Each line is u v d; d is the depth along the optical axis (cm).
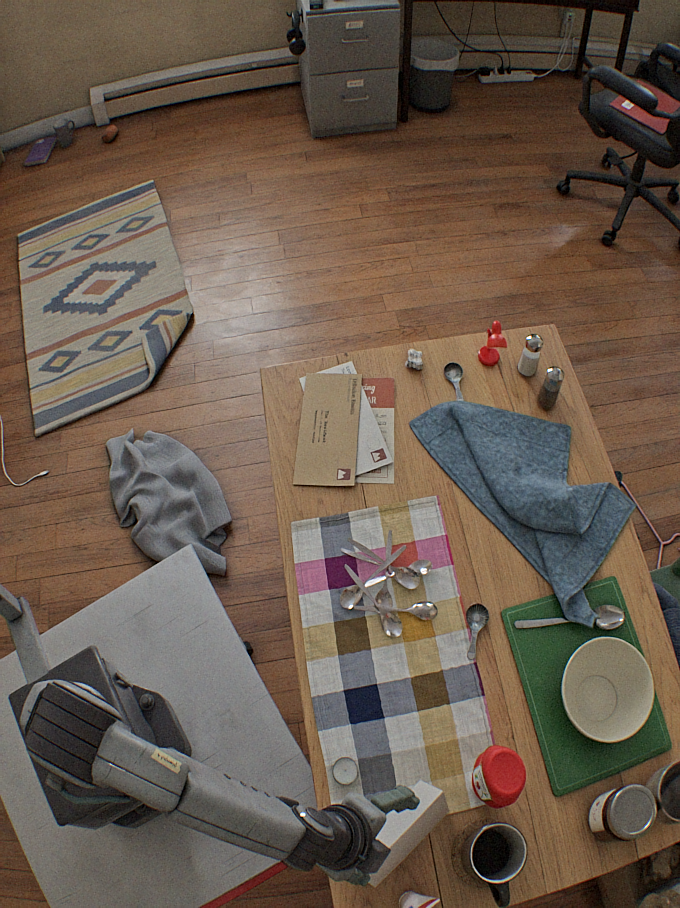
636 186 247.8
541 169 274.4
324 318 230.5
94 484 199.7
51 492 198.5
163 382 218.4
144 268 245.0
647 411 210.1
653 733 90.8
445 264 243.2
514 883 81.8
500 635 100.3
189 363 222.0
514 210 259.4
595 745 90.6
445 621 101.5
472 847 76.1
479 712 94.4
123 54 278.2
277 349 224.1
